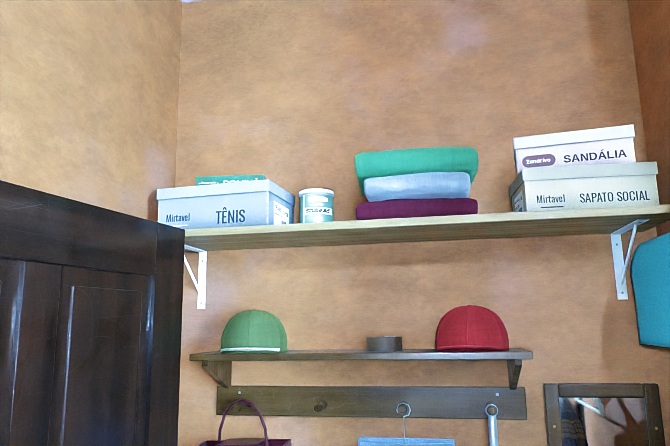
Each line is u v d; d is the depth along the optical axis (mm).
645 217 1240
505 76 1594
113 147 1412
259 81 1743
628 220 1274
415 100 1633
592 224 1319
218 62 1784
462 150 1322
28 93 1125
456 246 1534
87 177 1300
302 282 1599
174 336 1315
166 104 1705
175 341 1317
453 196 1338
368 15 1712
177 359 1319
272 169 1681
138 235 1219
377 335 1531
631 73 1527
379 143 1630
